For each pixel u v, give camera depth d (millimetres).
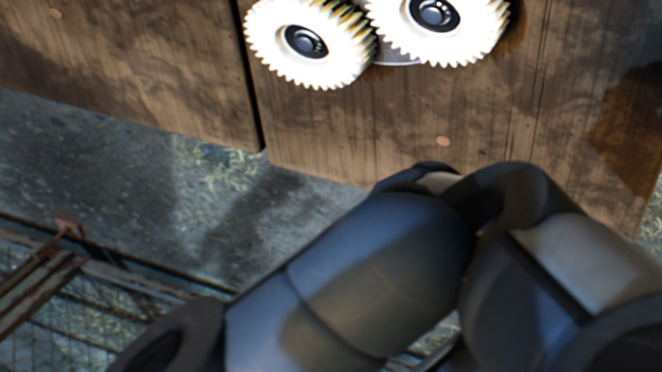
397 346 66
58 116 1874
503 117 299
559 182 316
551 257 63
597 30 258
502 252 66
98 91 367
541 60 274
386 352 65
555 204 72
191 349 63
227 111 348
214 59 326
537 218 69
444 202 79
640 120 280
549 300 58
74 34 342
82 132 1893
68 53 353
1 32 357
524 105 291
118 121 1813
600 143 294
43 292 2092
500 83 287
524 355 56
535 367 55
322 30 258
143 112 368
